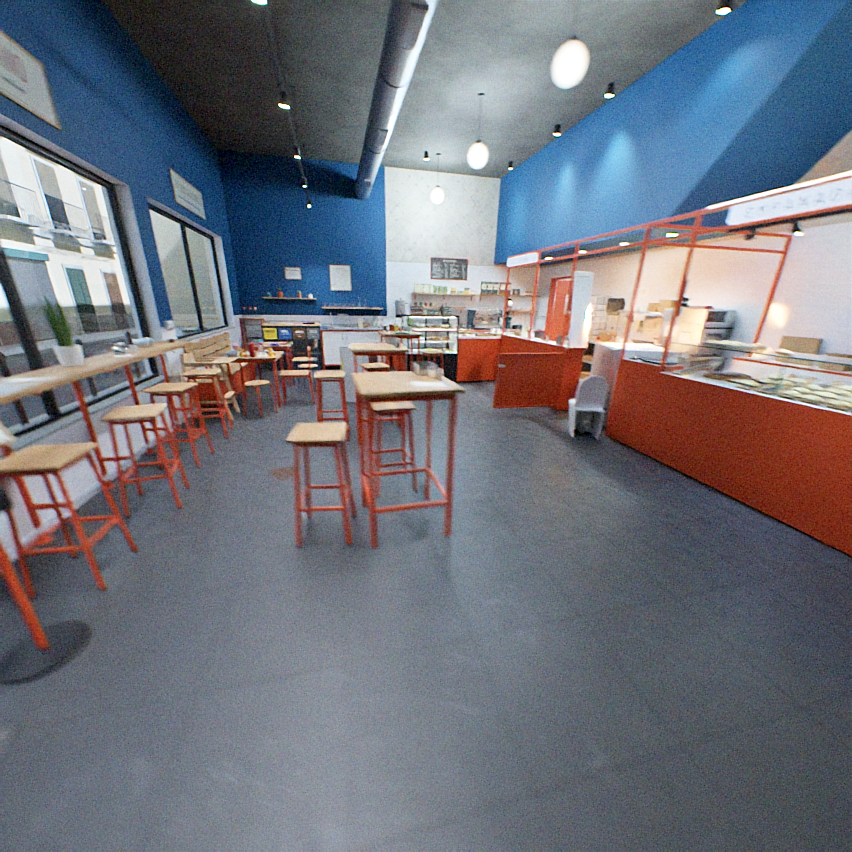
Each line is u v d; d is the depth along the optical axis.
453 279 8.743
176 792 1.177
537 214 6.864
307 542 2.399
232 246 7.496
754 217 2.719
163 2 3.484
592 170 5.381
